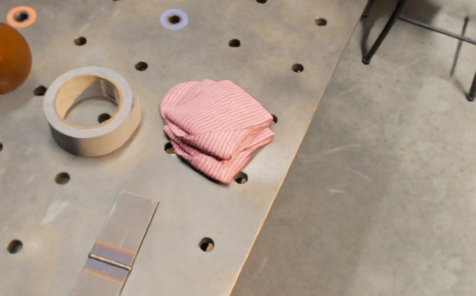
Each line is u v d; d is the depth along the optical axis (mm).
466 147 1831
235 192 742
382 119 1866
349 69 1963
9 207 712
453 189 1751
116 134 738
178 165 757
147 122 788
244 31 882
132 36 863
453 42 2055
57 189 729
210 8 902
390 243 1648
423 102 1911
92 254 679
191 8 899
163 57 847
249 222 722
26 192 724
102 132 722
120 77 767
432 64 1997
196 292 673
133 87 816
